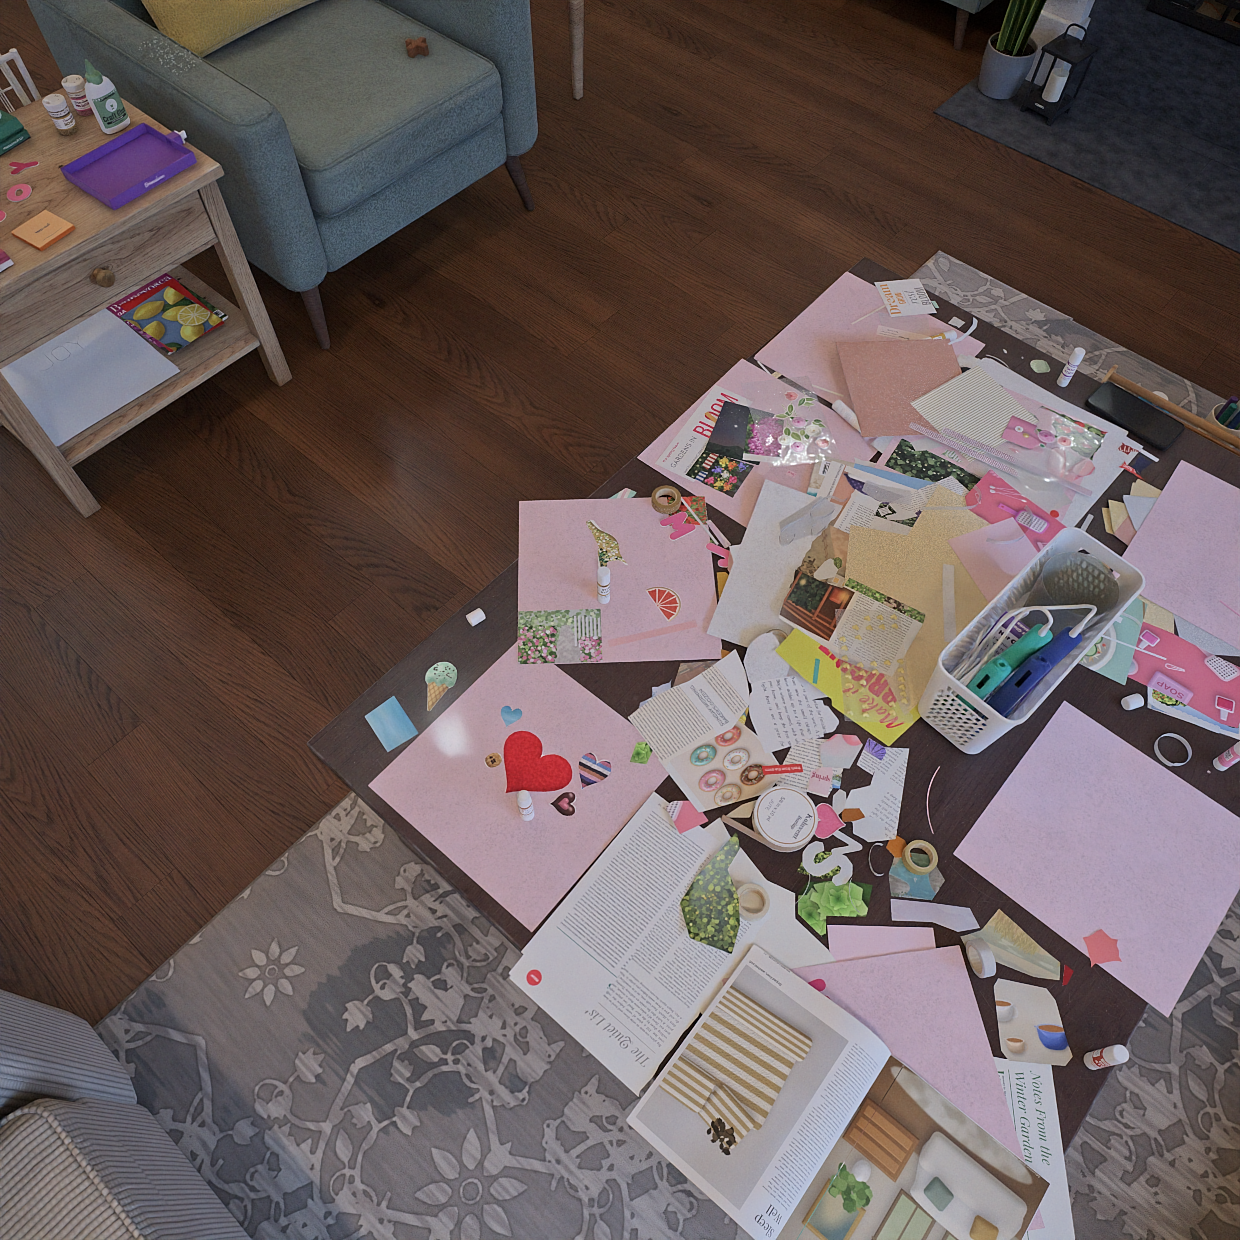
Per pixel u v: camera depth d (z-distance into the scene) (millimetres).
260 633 1937
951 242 2590
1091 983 1179
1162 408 2049
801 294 2476
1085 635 1409
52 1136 1088
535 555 1496
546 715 1355
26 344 1753
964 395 1663
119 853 1702
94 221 1728
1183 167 2768
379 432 2216
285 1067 1521
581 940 1195
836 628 1424
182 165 1800
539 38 3084
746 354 2362
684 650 1412
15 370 2093
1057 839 1272
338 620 1955
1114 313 2455
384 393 2279
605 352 2359
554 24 3129
